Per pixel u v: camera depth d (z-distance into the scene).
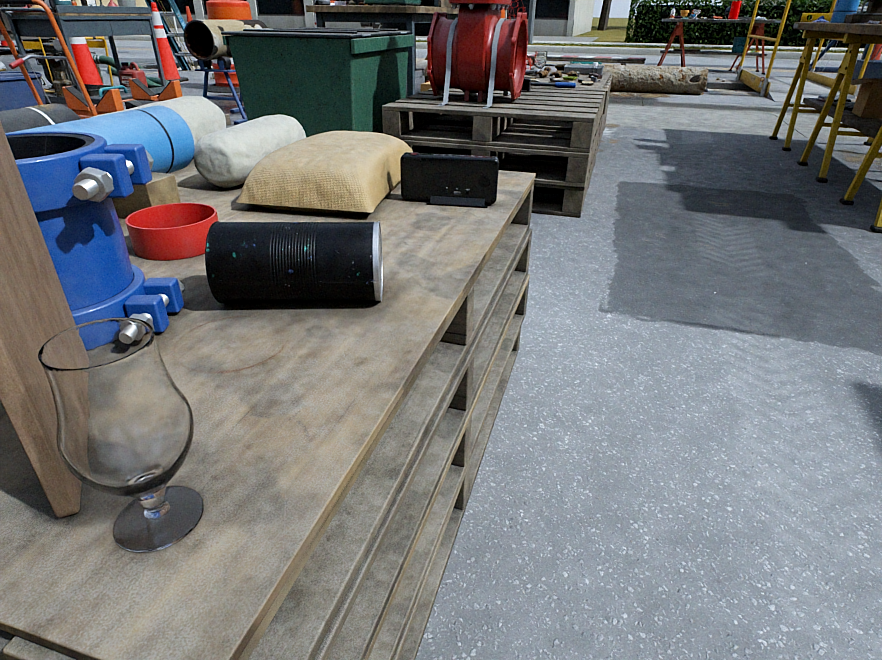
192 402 0.522
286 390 0.540
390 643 0.688
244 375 0.562
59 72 4.446
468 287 0.787
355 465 0.460
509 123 2.882
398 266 0.808
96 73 5.813
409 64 3.295
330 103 2.666
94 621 0.334
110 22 4.570
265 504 0.415
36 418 0.359
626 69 6.757
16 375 0.342
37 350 0.398
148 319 0.594
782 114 4.164
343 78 2.582
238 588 0.354
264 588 0.354
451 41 2.583
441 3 3.486
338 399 0.528
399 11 3.135
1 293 0.350
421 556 0.799
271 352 0.600
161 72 5.141
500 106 2.607
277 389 0.541
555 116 2.388
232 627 0.332
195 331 0.638
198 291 0.729
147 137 0.970
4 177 0.423
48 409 0.389
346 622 0.584
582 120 2.364
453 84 2.727
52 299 0.479
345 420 0.501
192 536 0.389
